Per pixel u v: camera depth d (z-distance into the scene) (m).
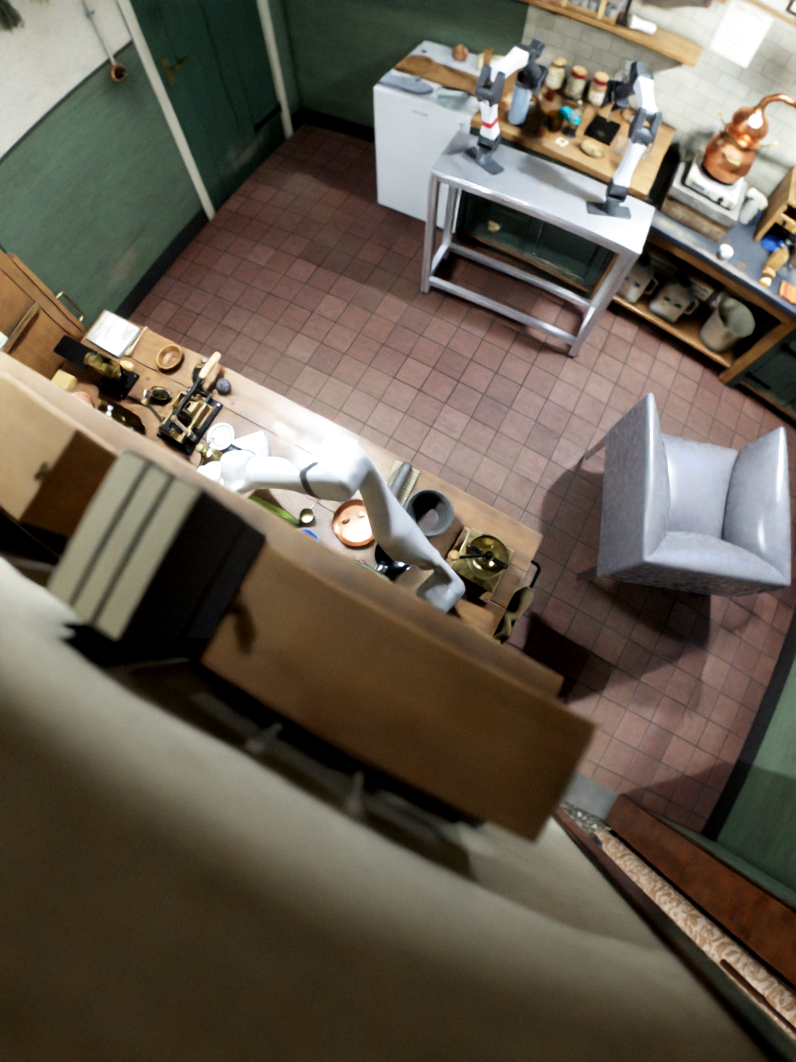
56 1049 0.101
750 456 1.836
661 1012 0.287
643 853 1.712
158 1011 0.139
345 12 2.064
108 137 1.854
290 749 0.531
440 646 0.433
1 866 0.159
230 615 0.434
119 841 0.225
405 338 2.619
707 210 1.760
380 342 2.620
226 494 0.681
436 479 1.549
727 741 2.166
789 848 1.533
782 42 1.219
